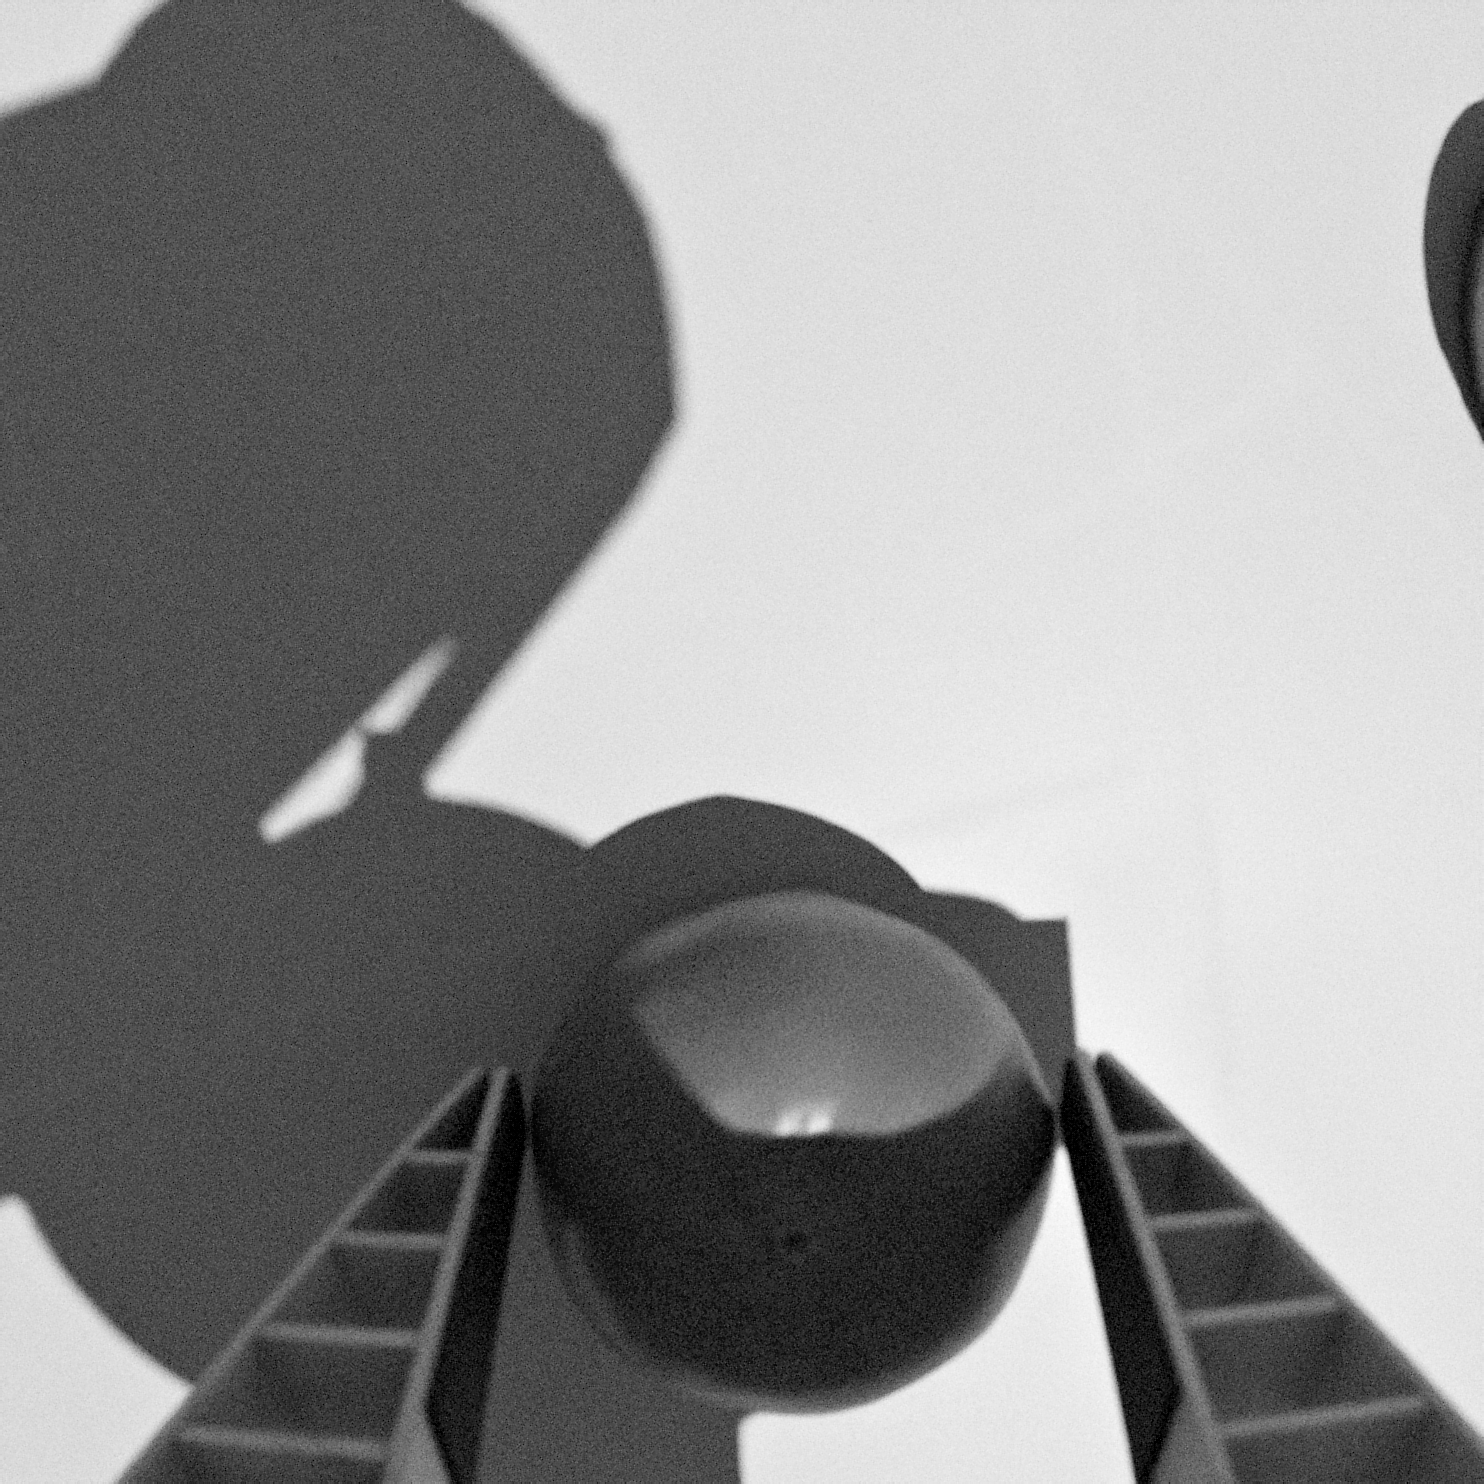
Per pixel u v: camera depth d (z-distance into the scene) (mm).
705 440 176
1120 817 179
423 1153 138
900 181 173
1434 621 177
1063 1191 183
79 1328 187
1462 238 173
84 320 175
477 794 180
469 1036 182
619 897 181
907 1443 187
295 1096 183
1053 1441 187
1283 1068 182
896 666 178
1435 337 174
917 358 175
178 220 174
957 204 173
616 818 180
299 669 179
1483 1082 182
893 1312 131
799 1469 187
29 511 177
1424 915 180
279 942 182
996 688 178
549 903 181
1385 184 172
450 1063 183
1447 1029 181
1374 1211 184
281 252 174
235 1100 183
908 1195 131
